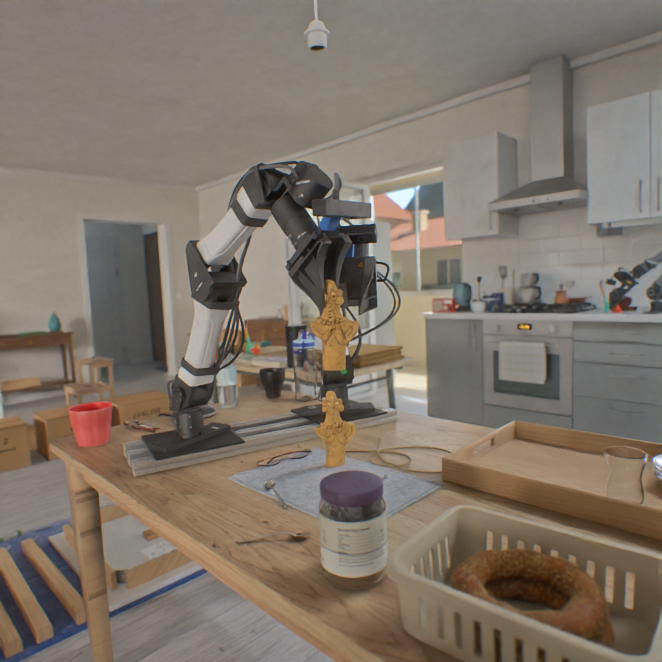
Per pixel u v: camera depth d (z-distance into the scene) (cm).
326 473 98.8
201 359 107.0
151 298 824.5
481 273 395.8
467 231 366.5
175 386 111.6
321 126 448.7
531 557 55.5
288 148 514.9
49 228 559.4
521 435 113.4
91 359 499.5
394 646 50.6
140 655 151.4
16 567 195.7
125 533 226.6
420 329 650.4
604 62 318.7
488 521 62.4
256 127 442.8
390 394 242.8
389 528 75.7
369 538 59.9
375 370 219.4
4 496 280.8
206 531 77.3
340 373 129.4
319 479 95.9
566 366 298.9
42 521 247.2
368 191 493.2
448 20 272.9
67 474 130.4
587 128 301.0
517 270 375.1
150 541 218.3
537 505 80.0
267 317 556.1
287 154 537.9
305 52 304.2
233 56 304.7
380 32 283.5
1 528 240.7
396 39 292.6
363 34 285.1
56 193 563.0
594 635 45.1
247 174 90.1
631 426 276.1
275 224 576.0
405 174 454.3
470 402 348.7
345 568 60.0
